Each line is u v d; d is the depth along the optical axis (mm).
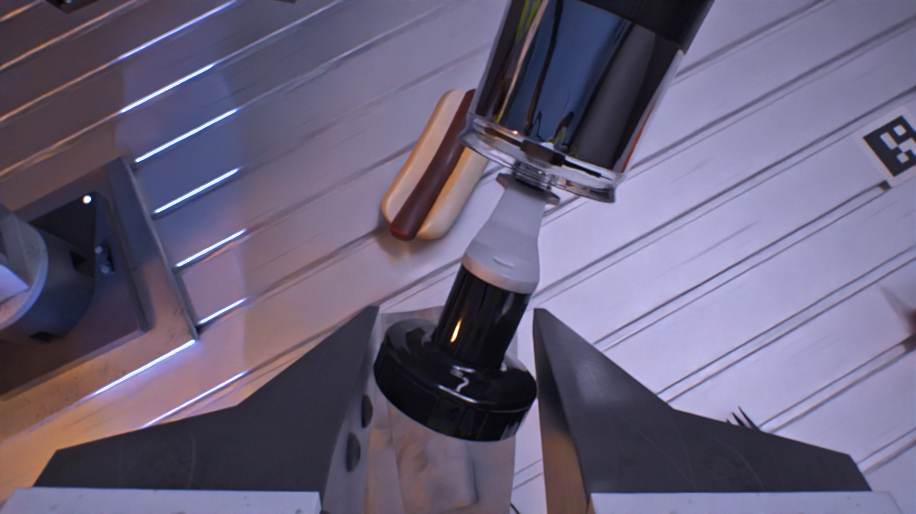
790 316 529
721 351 525
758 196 560
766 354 522
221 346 559
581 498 84
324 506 81
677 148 591
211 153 613
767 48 599
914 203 547
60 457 85
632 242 560
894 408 503
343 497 94
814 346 521
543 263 558
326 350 117
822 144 581
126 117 633
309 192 594
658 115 588
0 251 443
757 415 509
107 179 601
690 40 174
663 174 572
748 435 91
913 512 481
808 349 520
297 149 607
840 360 516
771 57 596
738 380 518
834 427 502
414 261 567
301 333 557
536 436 518
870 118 585
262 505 76
